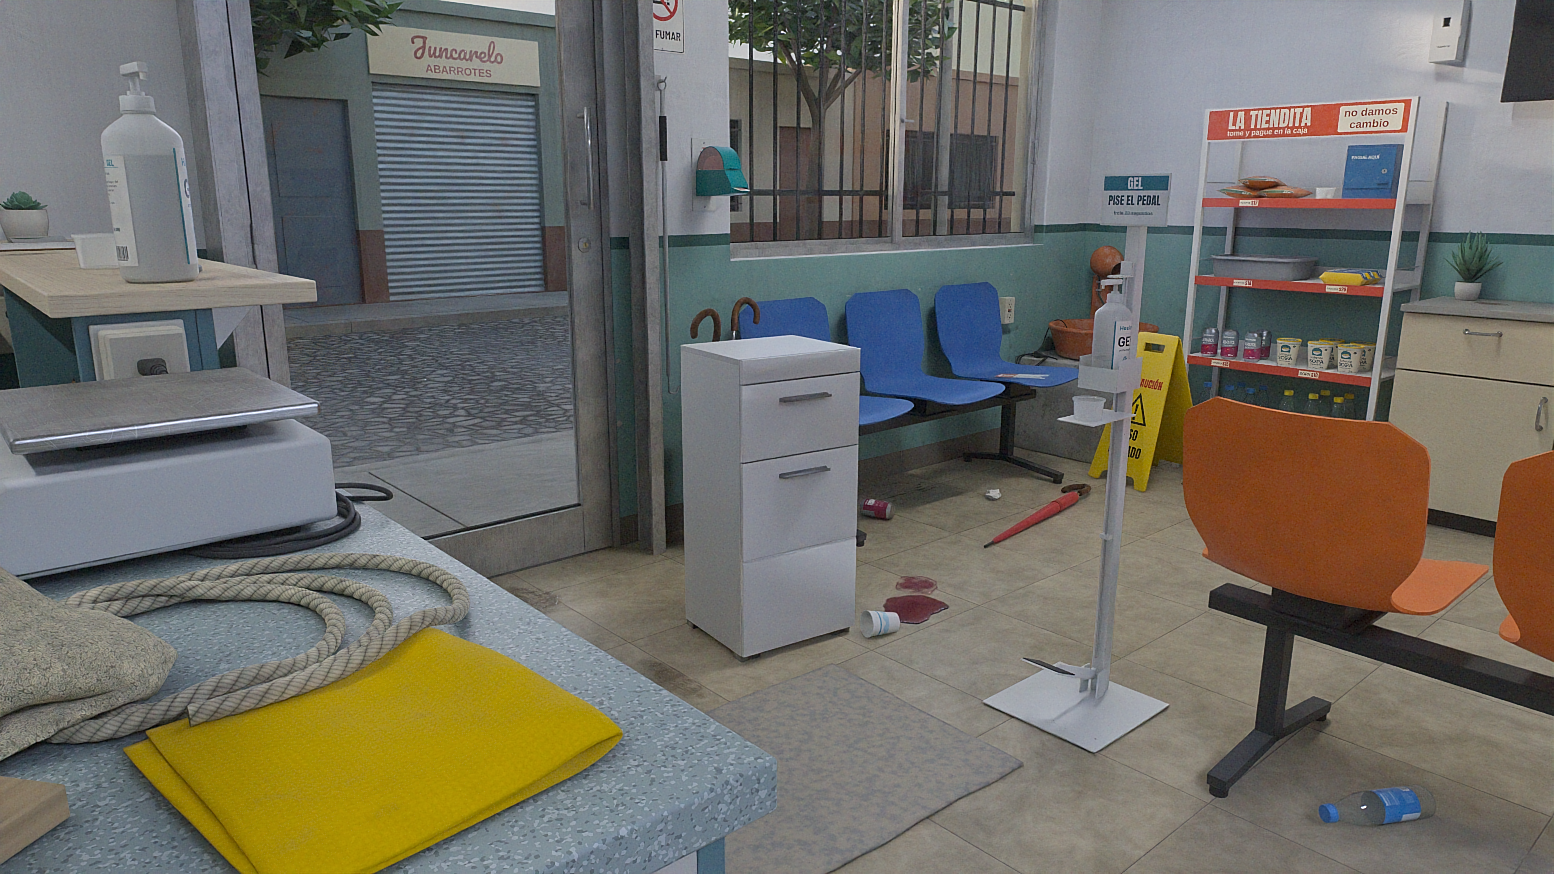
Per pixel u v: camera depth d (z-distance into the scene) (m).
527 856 0.428
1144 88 4.676
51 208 2.281
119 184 1.104
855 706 2.375
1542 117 3.591
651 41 3.035
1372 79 3.974
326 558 0.753
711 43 3.370
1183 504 3.956
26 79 2.213
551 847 0.434
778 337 2.803
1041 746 2.214
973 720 2.323
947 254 4.351
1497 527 1.618
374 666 0.575
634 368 3.299
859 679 2.500
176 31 2.379
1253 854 1.852
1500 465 3.478
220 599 0.691
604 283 3.254
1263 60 4.267
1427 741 2.238
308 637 0.639
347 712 0.526
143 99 1.112
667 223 3.378
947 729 2.266
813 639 2.746
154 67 2.363
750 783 0.493
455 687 0.541
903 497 4.040
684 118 3.350
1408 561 1.741
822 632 2.721
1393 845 1.879
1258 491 1.889
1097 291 4.929
